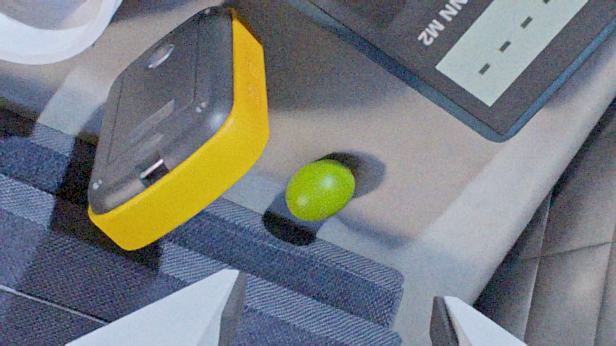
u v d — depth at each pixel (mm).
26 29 341
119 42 371
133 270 353
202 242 391
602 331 383
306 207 387
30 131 377
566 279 418
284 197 413
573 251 420
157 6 365
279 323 369
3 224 338
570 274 416
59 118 386
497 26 341
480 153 409
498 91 354
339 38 378
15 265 345
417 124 400
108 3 323
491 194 420
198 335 156
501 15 339
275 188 410
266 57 379
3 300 350
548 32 343
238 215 405
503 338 181
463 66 348
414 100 394
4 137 365
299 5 335
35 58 331
